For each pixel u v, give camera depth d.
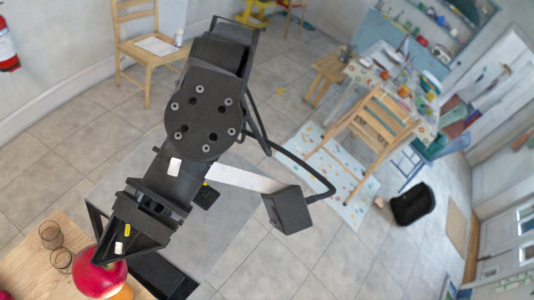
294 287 1.646
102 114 1.954
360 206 1.787
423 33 1.341
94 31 1.564
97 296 0.356
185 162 0.256
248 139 1.903
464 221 1.807
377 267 1.679
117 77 1.922
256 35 0.292
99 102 1.988
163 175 0.268
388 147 1.227
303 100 2.040
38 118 1.941
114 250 0.309
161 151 0.268
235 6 2.109
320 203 1.784
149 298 0.704
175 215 0.265
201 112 0.177
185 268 0.696
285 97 2.044
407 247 1.720
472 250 1.732
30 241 0.740
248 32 0.284
